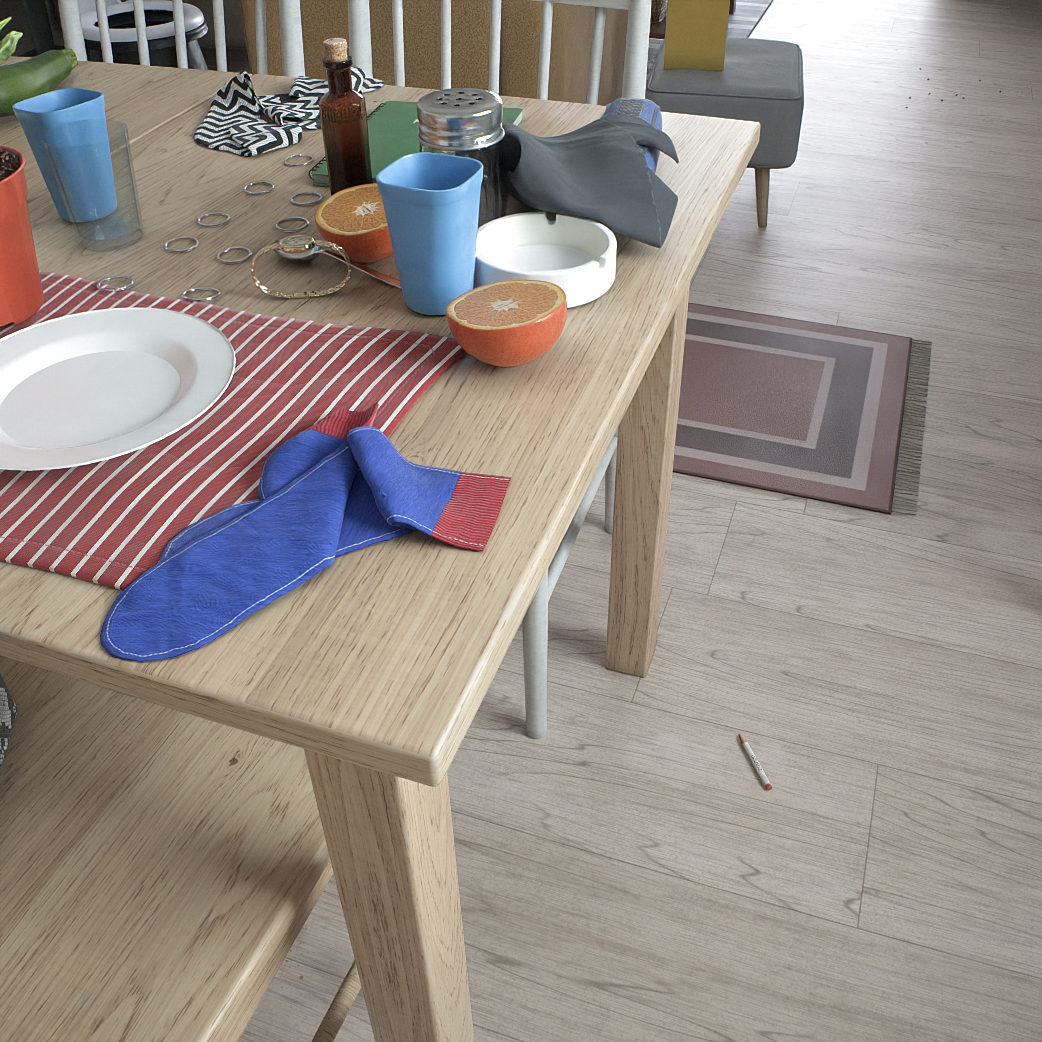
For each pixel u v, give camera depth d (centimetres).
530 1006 111.5
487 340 65.5
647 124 90.8
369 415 63.0
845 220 266.8
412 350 71.0
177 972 68.0
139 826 76.8
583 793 132.9
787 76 248.0
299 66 138.3
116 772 80.6
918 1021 109.1
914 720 140.9
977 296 234.4
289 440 60.9
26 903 71.9
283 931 71.6
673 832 128.2
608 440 65.7
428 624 51.3
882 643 152.1
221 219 89.5
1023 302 232.1
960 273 243.3
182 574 53.3
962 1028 108.3
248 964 68.5
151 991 66.9
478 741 139.6
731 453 188.1
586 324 74.1
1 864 74.3
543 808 131.2
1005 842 125.8
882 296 234.6
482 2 222.8
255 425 64.6
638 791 133.0
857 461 185.7
